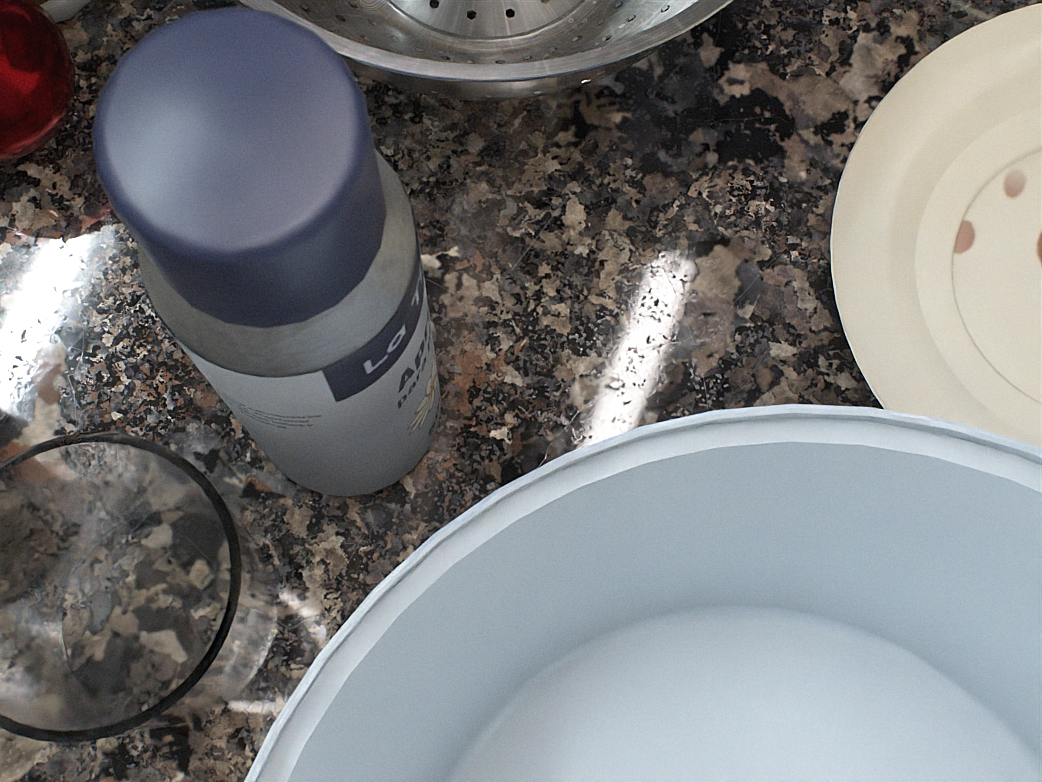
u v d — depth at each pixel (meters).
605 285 0.474
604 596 0.411
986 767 0.431
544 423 0.461
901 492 0.366
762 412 0.344
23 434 0.458
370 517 0.452
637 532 0.381
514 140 0.487
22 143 0.446
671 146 0.487
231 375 0.305
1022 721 0.425
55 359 0.464
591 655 0.437
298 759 0.329
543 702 0.434
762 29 0.499
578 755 0.430
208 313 0.283
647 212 0.481
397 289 0.301
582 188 0.483
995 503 0.358
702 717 0.433
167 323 0.300
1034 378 0.462
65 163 0.482
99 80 0.490
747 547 0.402
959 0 0.503
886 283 0.457
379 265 0.292
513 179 0.483
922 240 0.470
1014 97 0.479
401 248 0.300
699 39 0.498
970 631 0.410
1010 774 0.430
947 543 0.381
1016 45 0.477
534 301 0.472
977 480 0.353
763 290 0.474
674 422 0.343
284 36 0.255
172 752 0.432
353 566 0.448
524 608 0.388
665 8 0.454
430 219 0.479
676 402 0.463
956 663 0.427
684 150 0.487
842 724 0.433
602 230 0.479
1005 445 0.343
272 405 0.327
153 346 0.466
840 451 0.353
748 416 0.344
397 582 0.337
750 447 0.351
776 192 0.483
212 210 0.246
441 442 0.459
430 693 0.380
